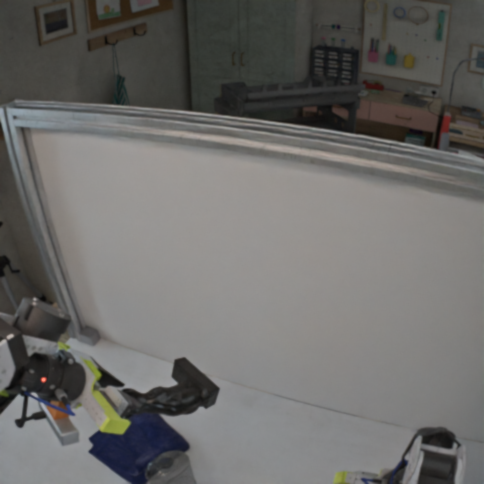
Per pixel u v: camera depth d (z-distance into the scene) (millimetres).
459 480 499
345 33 3137
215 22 3029
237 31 3009
